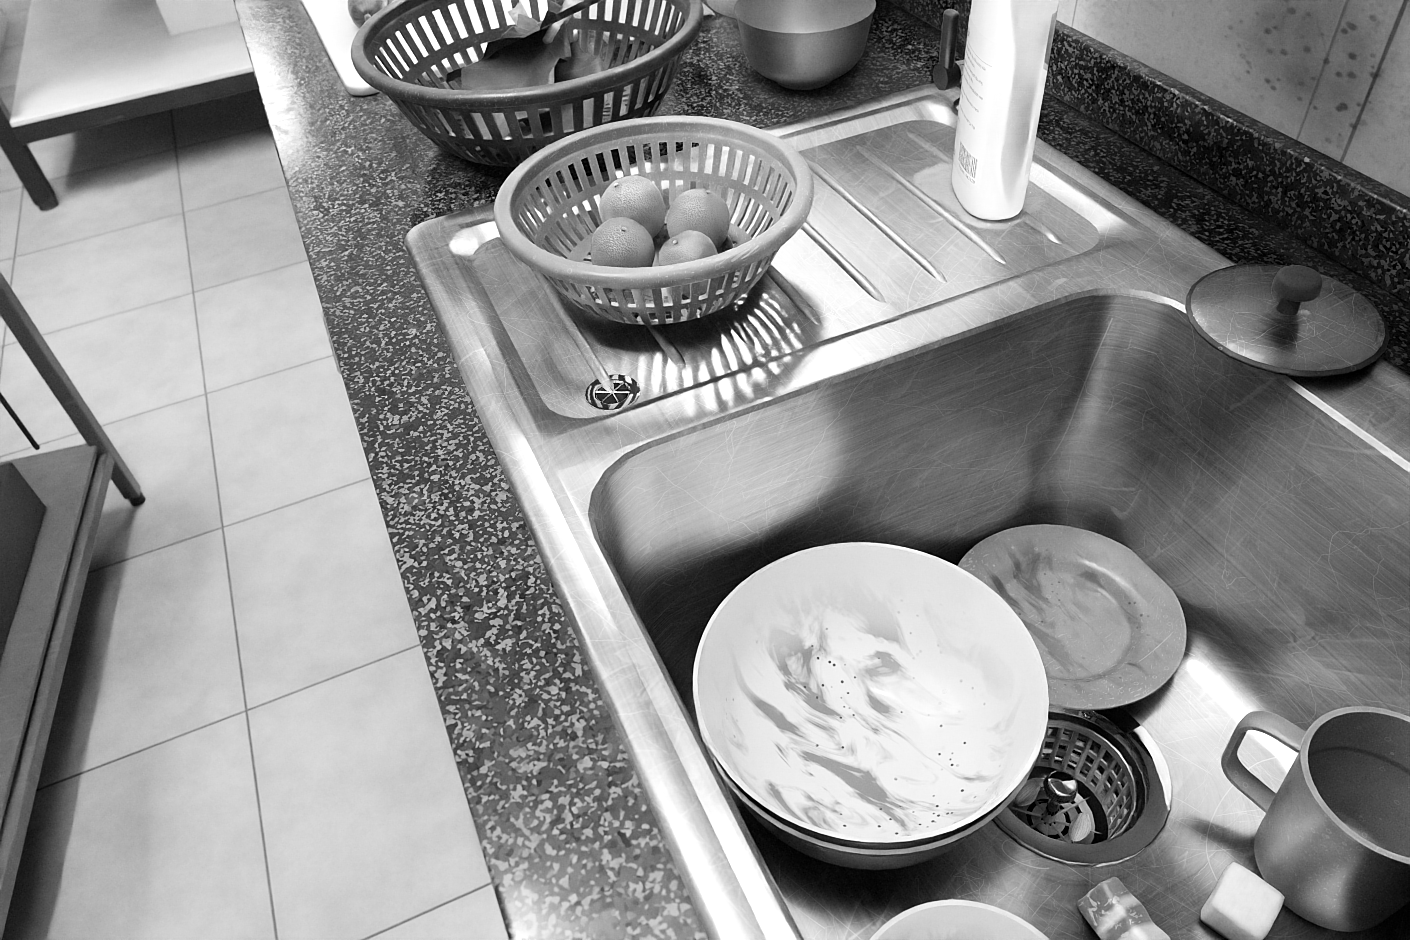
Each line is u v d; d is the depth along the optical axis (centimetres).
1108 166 73.1
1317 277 55.3
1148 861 57.3
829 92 84.8
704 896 36.7
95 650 153.5
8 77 325.6
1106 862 57.3
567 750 41.9
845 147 78.5
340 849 127.9
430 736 138.9
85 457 163.3
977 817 49.4
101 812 133.8
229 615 156.8
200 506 174.8
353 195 77.4
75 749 141.1
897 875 57.6
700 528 60.1
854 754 60.6
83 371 205.8
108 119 249.8
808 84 83.7
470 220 73.0
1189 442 62.9
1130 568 69.9
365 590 158.6
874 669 64.2
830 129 79.6
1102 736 65.1
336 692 145.2
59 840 131.2
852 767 60.0
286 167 81.6
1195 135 69.5
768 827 54.2
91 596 161.5
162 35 276.6
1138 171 72.3
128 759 139.4
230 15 278.8
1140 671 64.1
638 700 42.9
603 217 66.9
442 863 125.7
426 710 142.0
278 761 137.6
